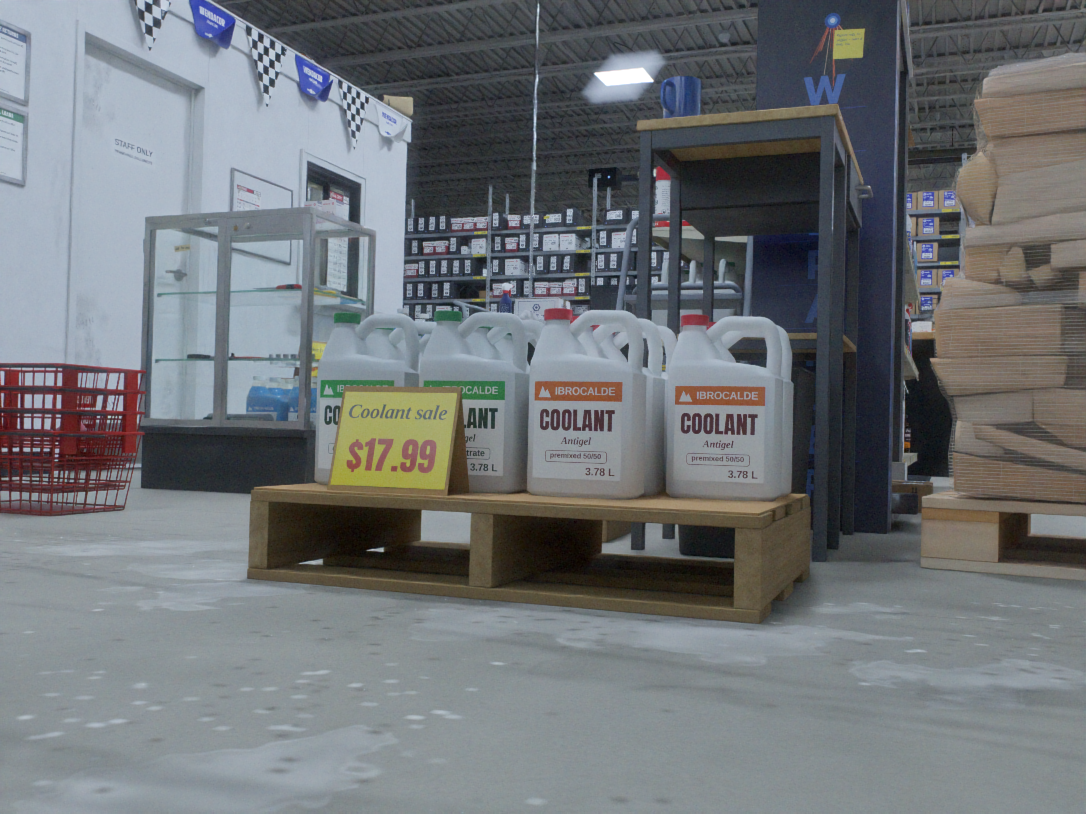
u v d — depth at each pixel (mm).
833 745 839
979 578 1880
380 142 7240
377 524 1962
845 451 2659
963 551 1977
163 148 5349
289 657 1106
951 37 12409
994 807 705
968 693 1021
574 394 1604
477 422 1661
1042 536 2518
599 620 1369
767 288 2837
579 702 952
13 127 4408
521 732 853
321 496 1610
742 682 1045
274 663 1077
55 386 2588
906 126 3439
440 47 13525
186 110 5504
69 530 2306
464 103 15907
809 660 1155
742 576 1380
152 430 3776
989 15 12238
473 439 1663
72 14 4698
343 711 903
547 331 1650
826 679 1067
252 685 984
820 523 2066
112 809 662
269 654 1118
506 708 926
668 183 3965
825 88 2795
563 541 1788
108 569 1722
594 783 734
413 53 12373
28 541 2082
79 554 1903
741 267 4766
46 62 4568
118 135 5059
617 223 10442
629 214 10445
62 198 4664
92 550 1965
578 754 799
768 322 1659
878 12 2751
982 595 1674
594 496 1594
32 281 4519
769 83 2848
